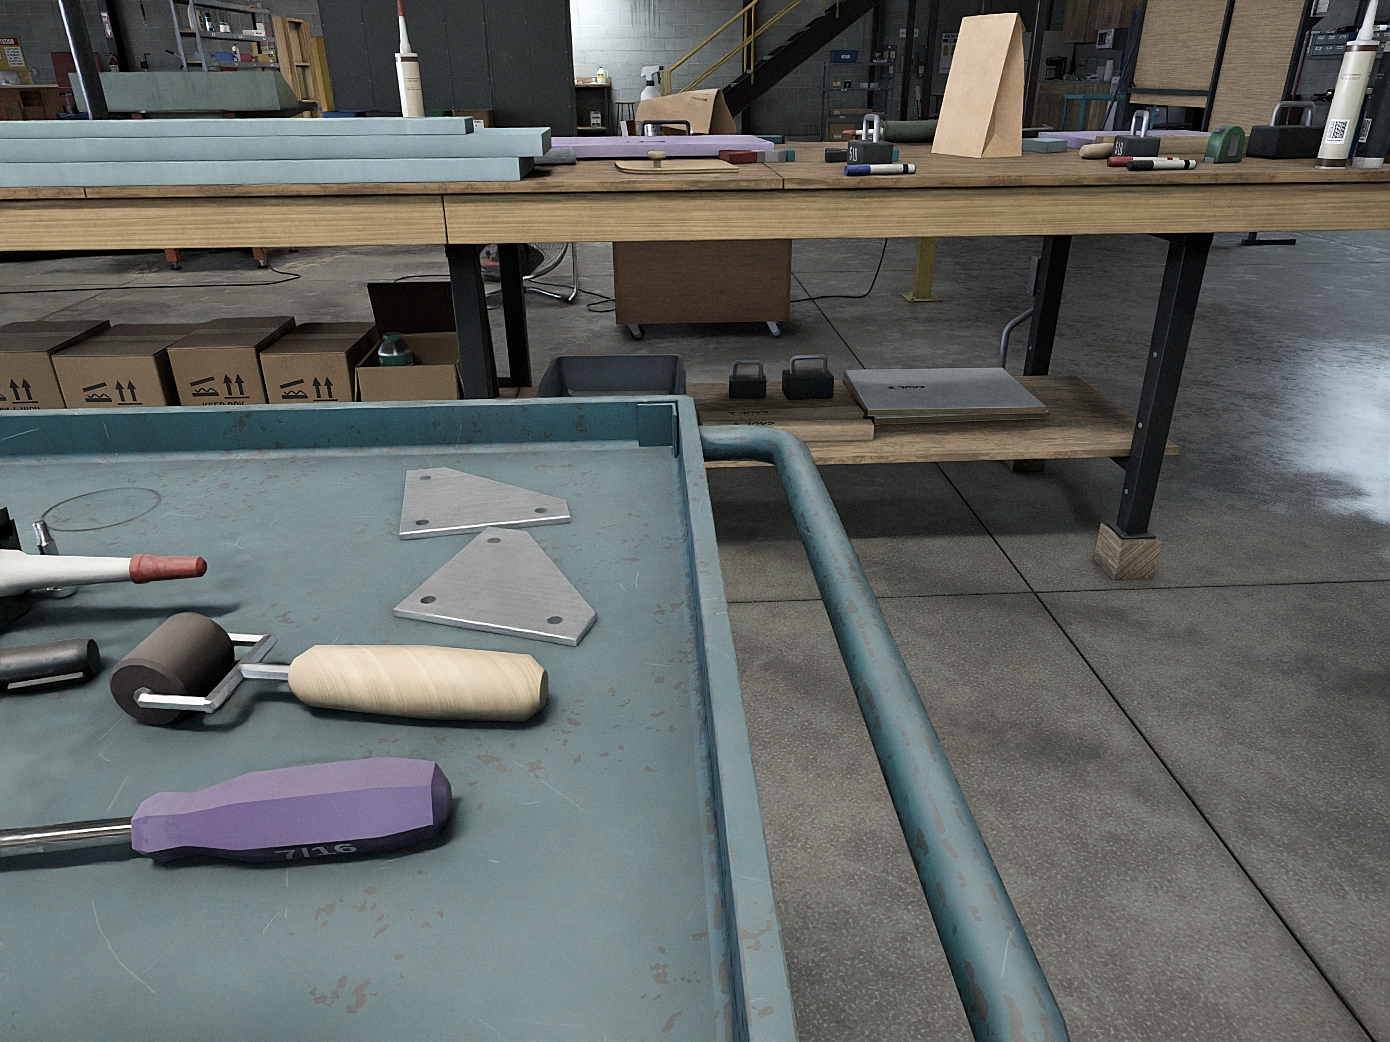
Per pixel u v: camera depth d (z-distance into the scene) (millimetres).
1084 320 4459
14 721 400
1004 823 1486
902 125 2378
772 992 240
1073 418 2340
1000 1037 241
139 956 293
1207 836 1458
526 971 287
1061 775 1586
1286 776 1580
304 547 546
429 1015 274
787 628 2010
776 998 239
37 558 451
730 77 17014
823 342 4128
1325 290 5024
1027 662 1889
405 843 330
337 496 611
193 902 312
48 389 2208
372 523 574
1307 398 3385
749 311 4101
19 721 400
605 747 382
